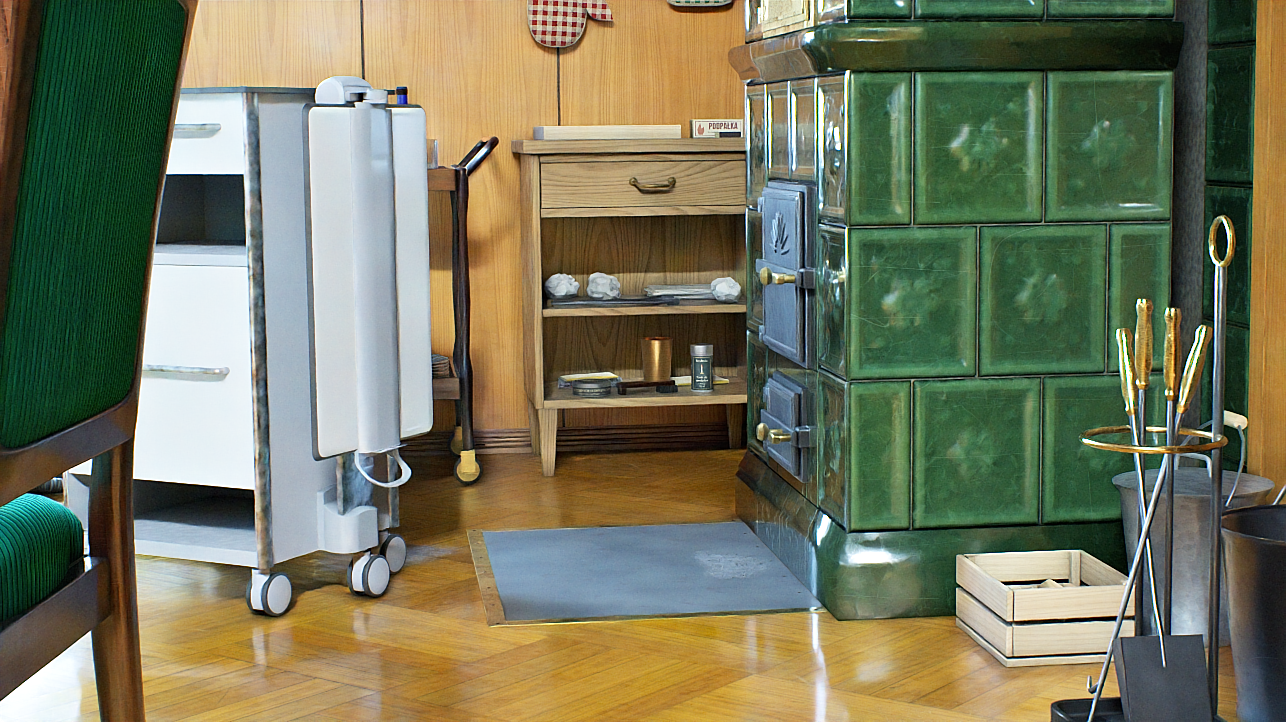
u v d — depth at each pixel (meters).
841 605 3.227
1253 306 3.234
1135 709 2.486
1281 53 3.110
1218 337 2.517
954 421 3.247
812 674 2.915
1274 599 2.546
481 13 4.865
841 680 2.882
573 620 3.245
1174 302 3.579
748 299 4.050
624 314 4.600
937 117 3.189
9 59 1.340
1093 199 3.239
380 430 3.340
